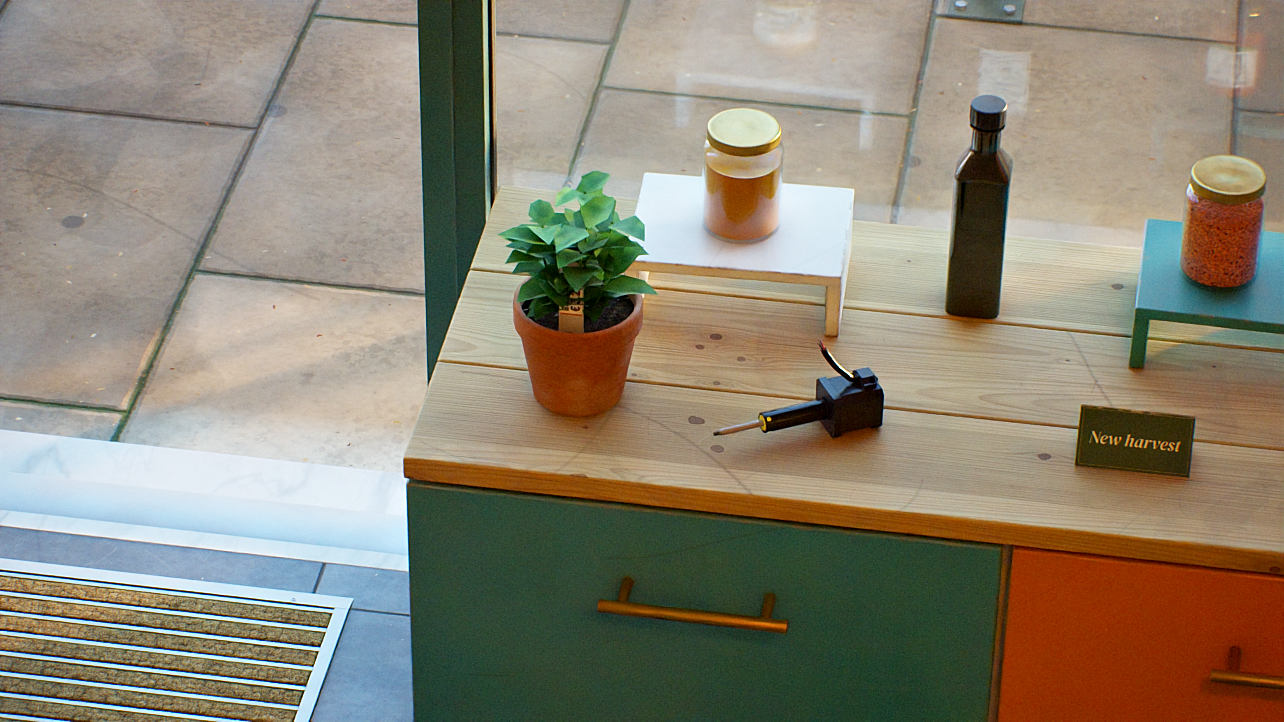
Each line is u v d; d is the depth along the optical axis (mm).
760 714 3315
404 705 3671
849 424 3234
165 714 3650
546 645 3308
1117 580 3162
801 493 3176
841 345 3357
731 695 3307
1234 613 3163
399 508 3930
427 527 3250
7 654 3721
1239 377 3325
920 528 3164
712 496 3179
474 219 3608
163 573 3836
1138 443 3203
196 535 3887
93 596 3797
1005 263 3470
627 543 3225
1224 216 3277
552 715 3355
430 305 3664
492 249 3476
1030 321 3392
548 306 3210
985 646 3228
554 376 3231
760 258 3345
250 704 3664
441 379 3305
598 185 3219
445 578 3281
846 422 3231
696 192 3433
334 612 3781
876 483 3189
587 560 3243
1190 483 3196
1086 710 3251
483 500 3222
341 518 3909
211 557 3859
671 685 3311
